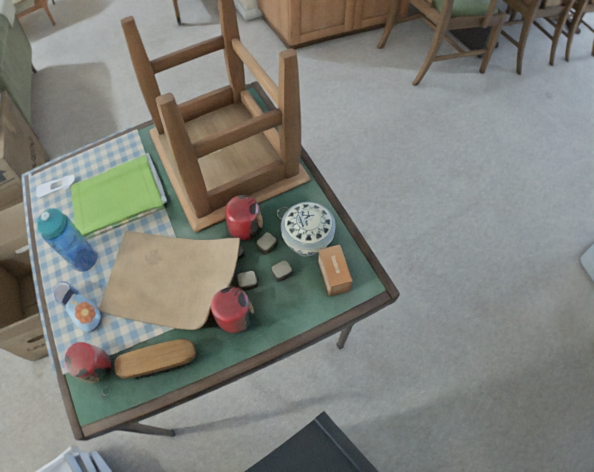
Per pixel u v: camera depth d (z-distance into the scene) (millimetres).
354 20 2298
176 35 2508
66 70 2381
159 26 2579
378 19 2363
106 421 730
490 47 2117
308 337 829
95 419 732
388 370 1438
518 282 1601
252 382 1424
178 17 2496
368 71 2279
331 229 885
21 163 1529
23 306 1544
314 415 1360
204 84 2236
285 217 903
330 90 2193
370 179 1881
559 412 1304
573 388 1347
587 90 2267
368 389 1404
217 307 772
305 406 1377
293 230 949
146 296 872
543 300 1553
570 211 1780
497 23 1961
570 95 2229
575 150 1987
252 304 869
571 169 1916
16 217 1367
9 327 1102
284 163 962
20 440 1261
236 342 826
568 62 2417
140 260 917
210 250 922
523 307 1542
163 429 1219
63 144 2036
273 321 849
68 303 809
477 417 1327
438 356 1458
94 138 2048
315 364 1457
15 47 1934
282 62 716
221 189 926
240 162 1042
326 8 2154
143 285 885
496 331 1496
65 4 2881
